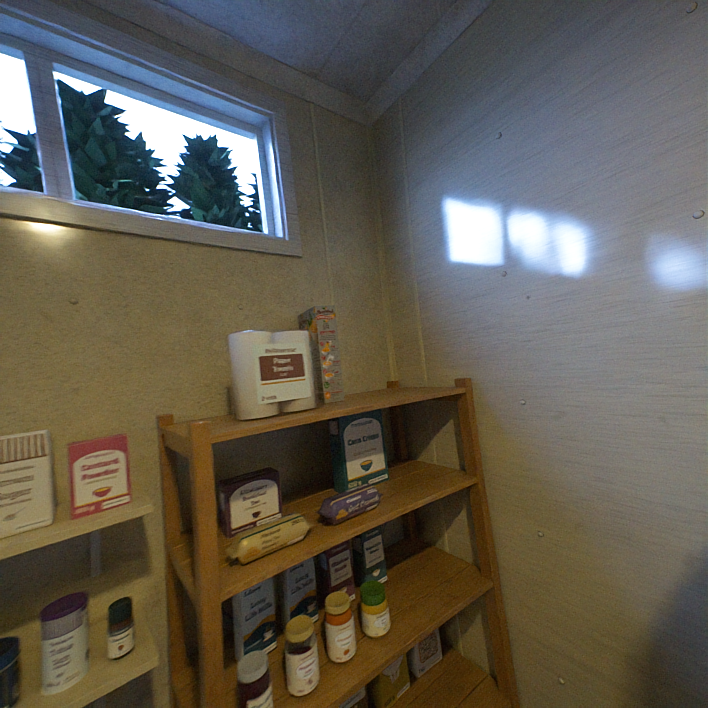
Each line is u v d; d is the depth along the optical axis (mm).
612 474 973
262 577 783
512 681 1219
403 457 1508
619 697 1023
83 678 779
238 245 1200
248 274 1228
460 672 1322
